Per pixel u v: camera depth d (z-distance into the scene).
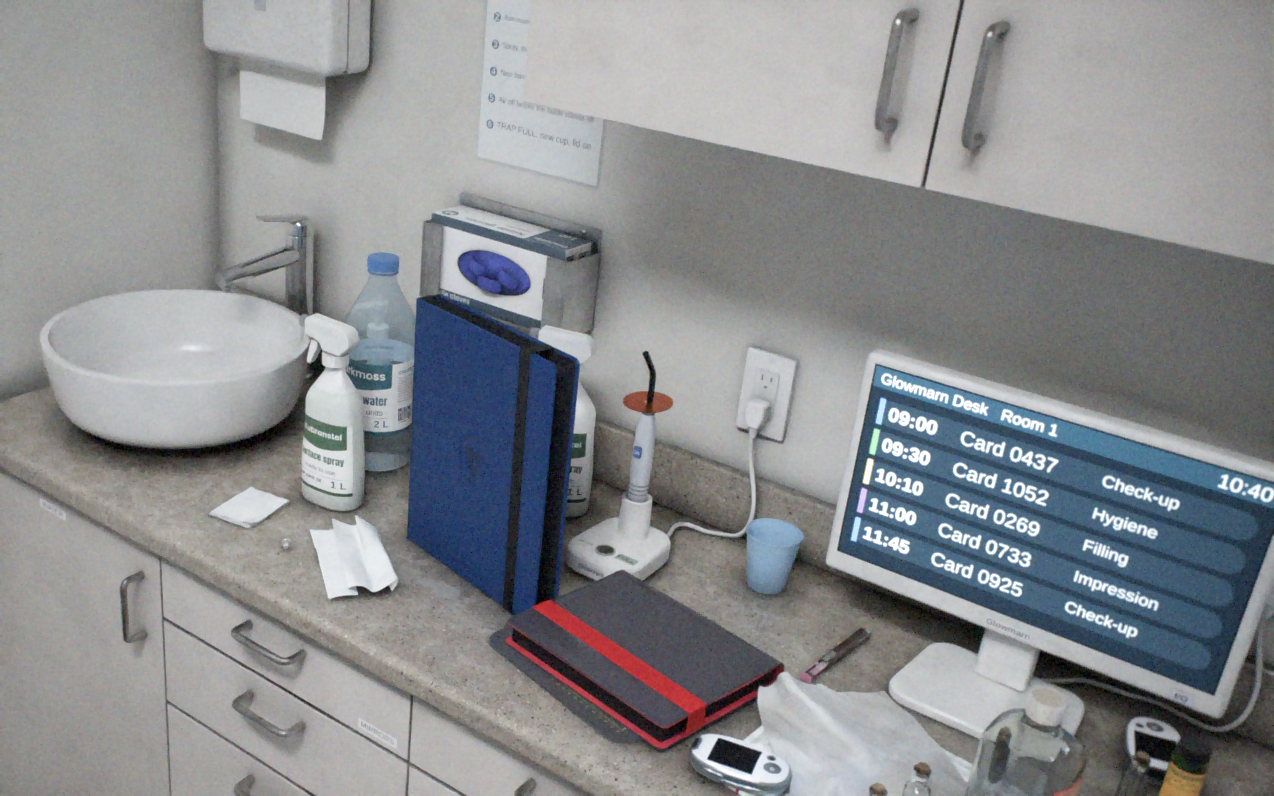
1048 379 1.511
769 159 1.645
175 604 1.780
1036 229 1.470
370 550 1.678
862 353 1.645
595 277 1.850
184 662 1.809
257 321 2.150
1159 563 1.331
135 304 2.135
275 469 1.907
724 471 1.799
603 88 1.382
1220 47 1.026
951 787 1.351
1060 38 1.095
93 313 2.085
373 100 2.024
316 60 1.930
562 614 1.535
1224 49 1.024
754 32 1.260
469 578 1.653
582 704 1.440
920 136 1.191
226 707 1.777
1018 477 1.395
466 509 1.624
